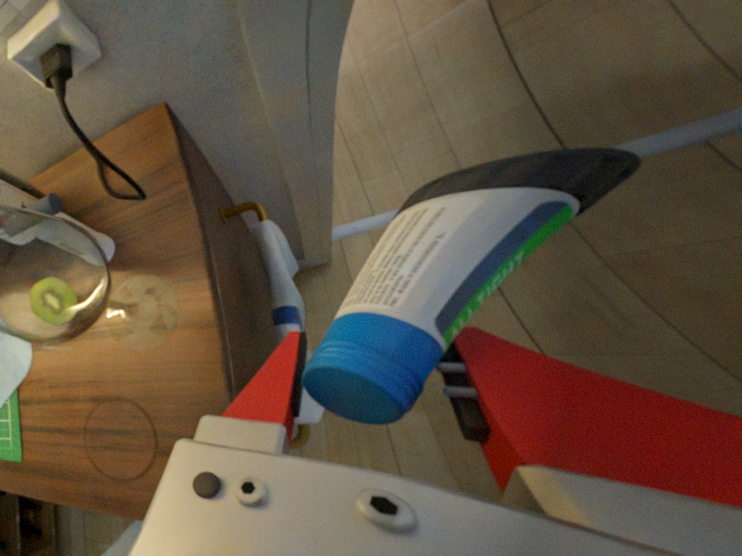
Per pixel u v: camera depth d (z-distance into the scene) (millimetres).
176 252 321
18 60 280
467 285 73
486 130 658
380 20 790
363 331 75
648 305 556
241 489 60
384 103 757
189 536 62
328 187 485
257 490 58
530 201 79
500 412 59
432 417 648
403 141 726
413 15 757
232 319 332
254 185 519
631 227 571
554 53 642
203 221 322
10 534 1237
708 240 549
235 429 87
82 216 415
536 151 624
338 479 52
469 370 66
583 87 618
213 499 65
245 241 548
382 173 745
